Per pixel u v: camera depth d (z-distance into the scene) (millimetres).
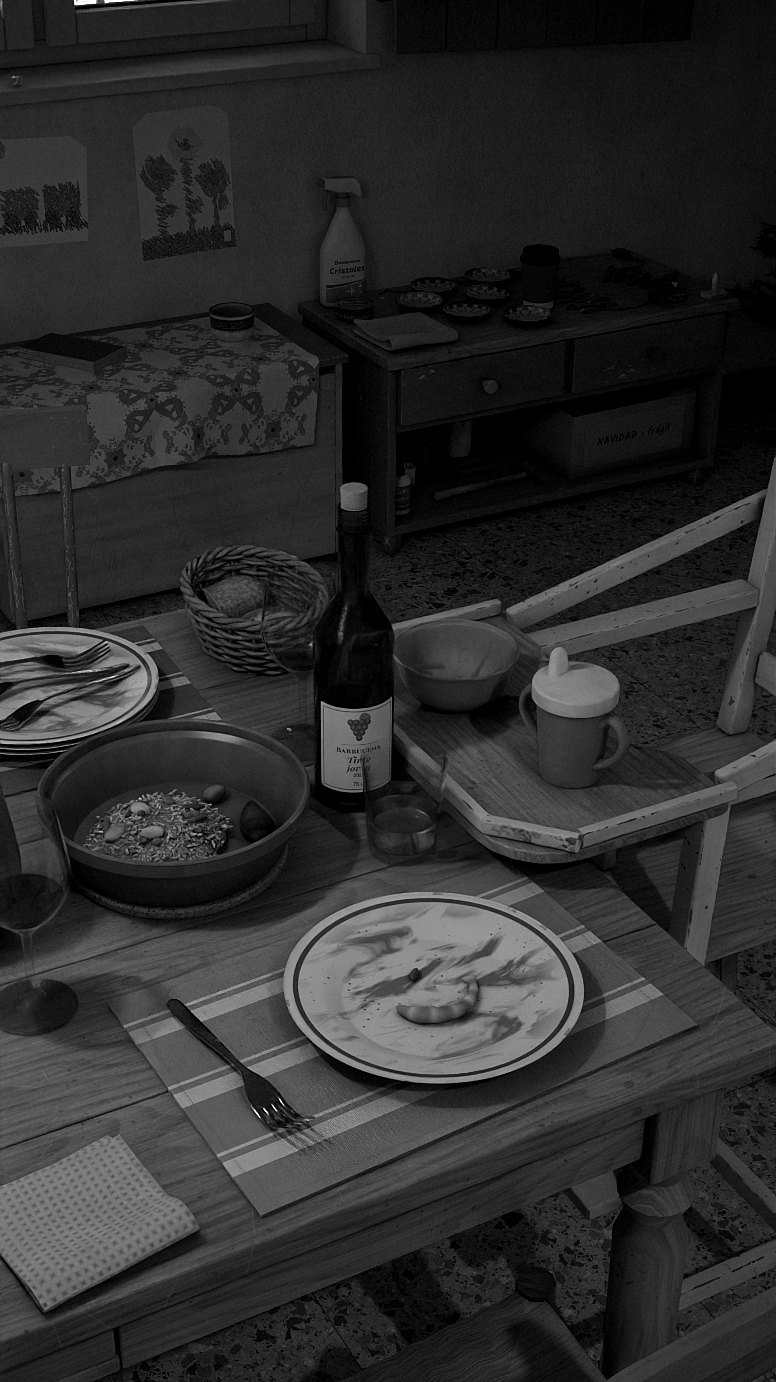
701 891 1736
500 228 4181
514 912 1541
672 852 1939
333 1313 2146
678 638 3606
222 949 1532
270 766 1687
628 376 3981
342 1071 1400
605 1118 1375
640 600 3748
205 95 3706
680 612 2011
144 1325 1316
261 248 3918
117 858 1520
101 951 1529
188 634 2017
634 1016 1458
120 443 3477
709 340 4044
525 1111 1366
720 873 1907
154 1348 1332
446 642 1844
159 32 3760
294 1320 2137
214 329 3683
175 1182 1301
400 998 1465
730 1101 2462
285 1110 1362
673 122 4277
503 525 4061
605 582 1986
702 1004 1475
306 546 3842
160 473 3599
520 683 1839
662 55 4181
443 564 3887
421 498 4013
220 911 1575
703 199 4418
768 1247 1997
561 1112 1366
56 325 3775
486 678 1739
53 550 3562
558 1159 1461
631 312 3940
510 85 4028
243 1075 1377
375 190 3986
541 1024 1423
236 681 1930
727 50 4259
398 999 1464
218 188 3809
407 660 1822
